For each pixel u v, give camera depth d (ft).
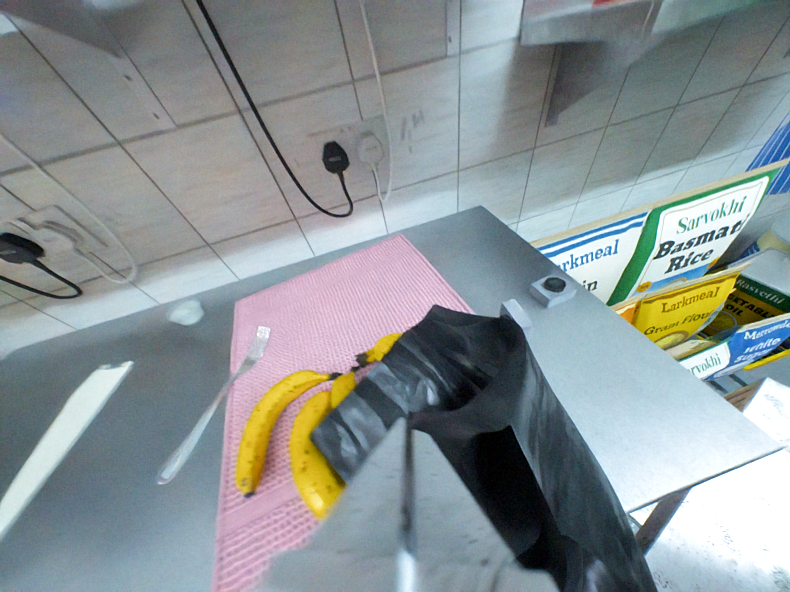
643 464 0.823
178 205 1.563
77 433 1.266
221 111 1.325
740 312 3.152
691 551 0.879
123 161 1.354
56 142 1.239
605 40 1.316
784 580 0.807
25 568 0.923
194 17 1.097
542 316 1.275
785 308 2.798
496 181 2.058
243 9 1.118
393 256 1.831
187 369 1.445
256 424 1.030
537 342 1.182
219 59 1.199
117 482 1.077
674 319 2.472
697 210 2.373
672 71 1.833
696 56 1.806
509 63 1.527
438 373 0.944
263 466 0.971
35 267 1.559
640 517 2.418
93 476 1.113
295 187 1.675
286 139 1.483
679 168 2.524
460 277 1.573
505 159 1.948
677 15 0.893
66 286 1.708
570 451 0.725
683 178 2.640
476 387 1.035
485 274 1.552
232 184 1.565
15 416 1.428
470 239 1.825
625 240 2.370
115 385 1.441
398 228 2.109
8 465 1.224
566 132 1.932
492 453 0.694
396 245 1.921
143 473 1.084
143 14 1.056
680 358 2.310
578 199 2.439
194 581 0.818
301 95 1.368
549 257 2.257
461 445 0.395
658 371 1.006
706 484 0.984
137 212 1.529
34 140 1.215
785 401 1.118
